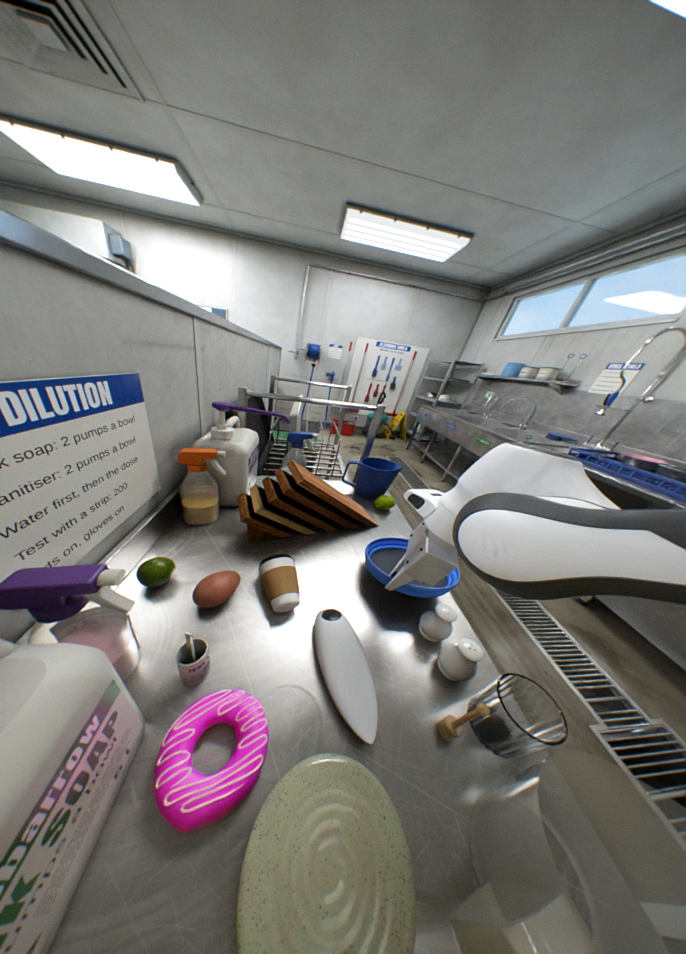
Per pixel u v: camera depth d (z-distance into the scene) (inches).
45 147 79.00
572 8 37.03
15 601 8.45
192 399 25.35
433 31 41.68
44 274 10.08
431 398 157.90
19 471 10.12
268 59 49.12
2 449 9.41
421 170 70.02
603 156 58.41
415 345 159.23
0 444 9.32
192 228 121.29
